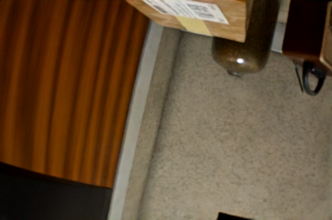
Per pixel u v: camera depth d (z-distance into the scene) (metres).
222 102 0.840
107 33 0.483
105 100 0.540
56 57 0.379
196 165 0.876
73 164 0.489
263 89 0.796
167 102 0.901
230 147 0.837
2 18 0.269
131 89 0.632
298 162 0.765
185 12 0.385
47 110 0.391
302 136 0.759
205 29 0.481
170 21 0.486
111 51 0.512
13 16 0.284
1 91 0.299
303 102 0.755
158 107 0.856
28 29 0.313
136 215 0.930
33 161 0.384
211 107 0.853
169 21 0.488
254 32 0.557
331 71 0.527
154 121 0.856
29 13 0.306
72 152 0.477
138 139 0.776
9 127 0.325
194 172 0.879
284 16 0.685
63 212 0.053
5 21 0.275
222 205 0.851
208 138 0.860
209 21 0.409
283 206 0.783
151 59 0.669
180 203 0.900
